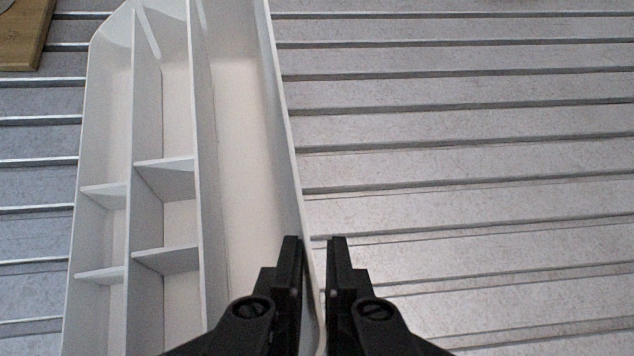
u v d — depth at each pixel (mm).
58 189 260
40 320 233
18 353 216
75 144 276
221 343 72
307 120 303
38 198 256
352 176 285
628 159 315
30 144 272
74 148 274
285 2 359
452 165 297
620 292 264
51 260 245
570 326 263
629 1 405
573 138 331
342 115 309
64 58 308
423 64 340
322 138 297
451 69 342
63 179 263
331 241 125
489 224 282
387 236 279
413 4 374
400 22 361
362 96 318
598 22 386
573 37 374
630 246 280
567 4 394
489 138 313
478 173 296
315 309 110
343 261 106
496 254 268
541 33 372
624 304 261
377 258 259
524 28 373
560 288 262
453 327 244
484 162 301
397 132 306
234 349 70
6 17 308
